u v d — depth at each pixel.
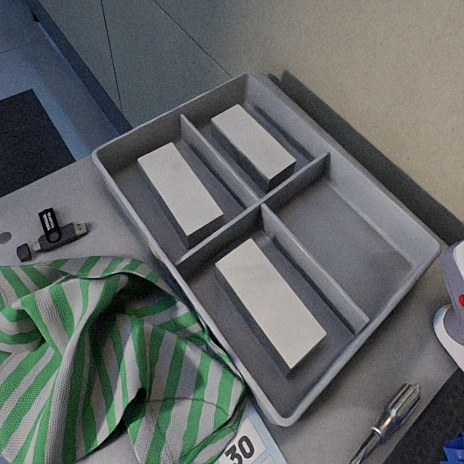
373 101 0.473
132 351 0.312
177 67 0.880
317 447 0.321
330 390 0.347
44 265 0.338
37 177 1.553
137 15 0.940
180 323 0.350
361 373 0.358
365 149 0.517
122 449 0.308
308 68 0.540
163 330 0.337
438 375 0.363
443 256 0.350
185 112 0.478
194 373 0.331
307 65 0.539
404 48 0.411
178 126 0.484
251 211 0.401
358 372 0.358
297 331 0.343
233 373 0.329
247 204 0.430
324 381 0.306
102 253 0.401
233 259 0.377
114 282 0.326
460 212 0.439
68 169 0.458
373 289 0.404
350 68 0.480
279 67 0.590
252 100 0.535
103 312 0.356
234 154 0.477
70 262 0.356
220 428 0.317
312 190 0.471
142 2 0.887
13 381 0.322
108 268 0.356
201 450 0.309
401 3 0.394
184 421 0.316
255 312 0.349
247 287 0.362
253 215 0.411
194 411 0.321
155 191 0.425
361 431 0.331
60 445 0.287
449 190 0.439
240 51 0.655
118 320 0.337
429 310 0.400
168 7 0.796
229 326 0.368
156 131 0.462
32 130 1.689
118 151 0.439
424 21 0.383
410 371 0.363
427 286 0.415
